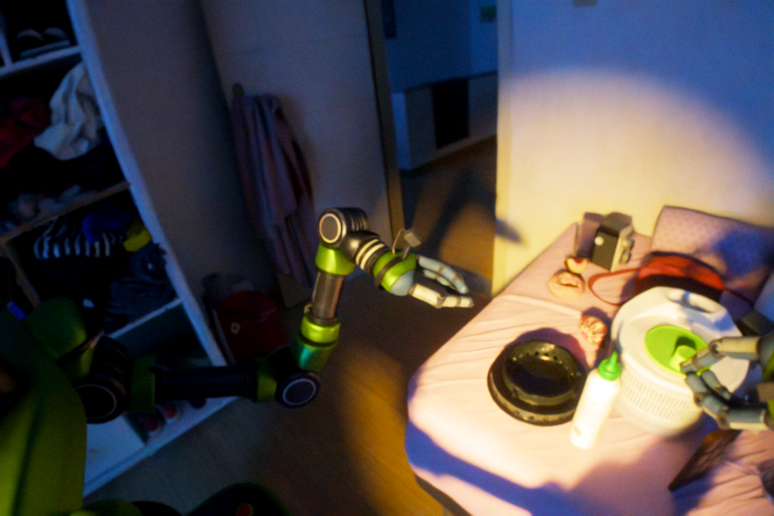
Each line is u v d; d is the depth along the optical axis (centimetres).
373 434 124.0
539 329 79.7
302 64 147.1
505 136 133.4
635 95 95.3
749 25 65.1
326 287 68.3
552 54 107.5
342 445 121.5
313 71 151.0
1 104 70.4
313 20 141.6
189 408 132.0
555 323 80.5
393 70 424.1
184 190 148.7
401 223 222.0
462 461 65.3
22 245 88.4
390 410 131.8
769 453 44.8
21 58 65.8
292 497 106.8
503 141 135.0
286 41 139.5
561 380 66.3
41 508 22.2
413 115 319.1
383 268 58.7
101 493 108.6
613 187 113.1
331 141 169.2
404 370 147.5
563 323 80.2
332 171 175.8
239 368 68.3
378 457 116.2
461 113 362.3
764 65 66.7
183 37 127.1
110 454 108.5
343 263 66.1
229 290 158.9
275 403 140.2
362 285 202.9
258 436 127.6
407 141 326.1
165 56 125.3
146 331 152.0
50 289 85.2
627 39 89.4
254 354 160.0
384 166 197.4
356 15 150.6
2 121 69.2
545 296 89.2
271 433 128.3
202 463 119.1
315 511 102.3
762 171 77.6
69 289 88.8
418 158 341.7
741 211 85.9
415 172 343.2
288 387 70.8
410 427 77.4
